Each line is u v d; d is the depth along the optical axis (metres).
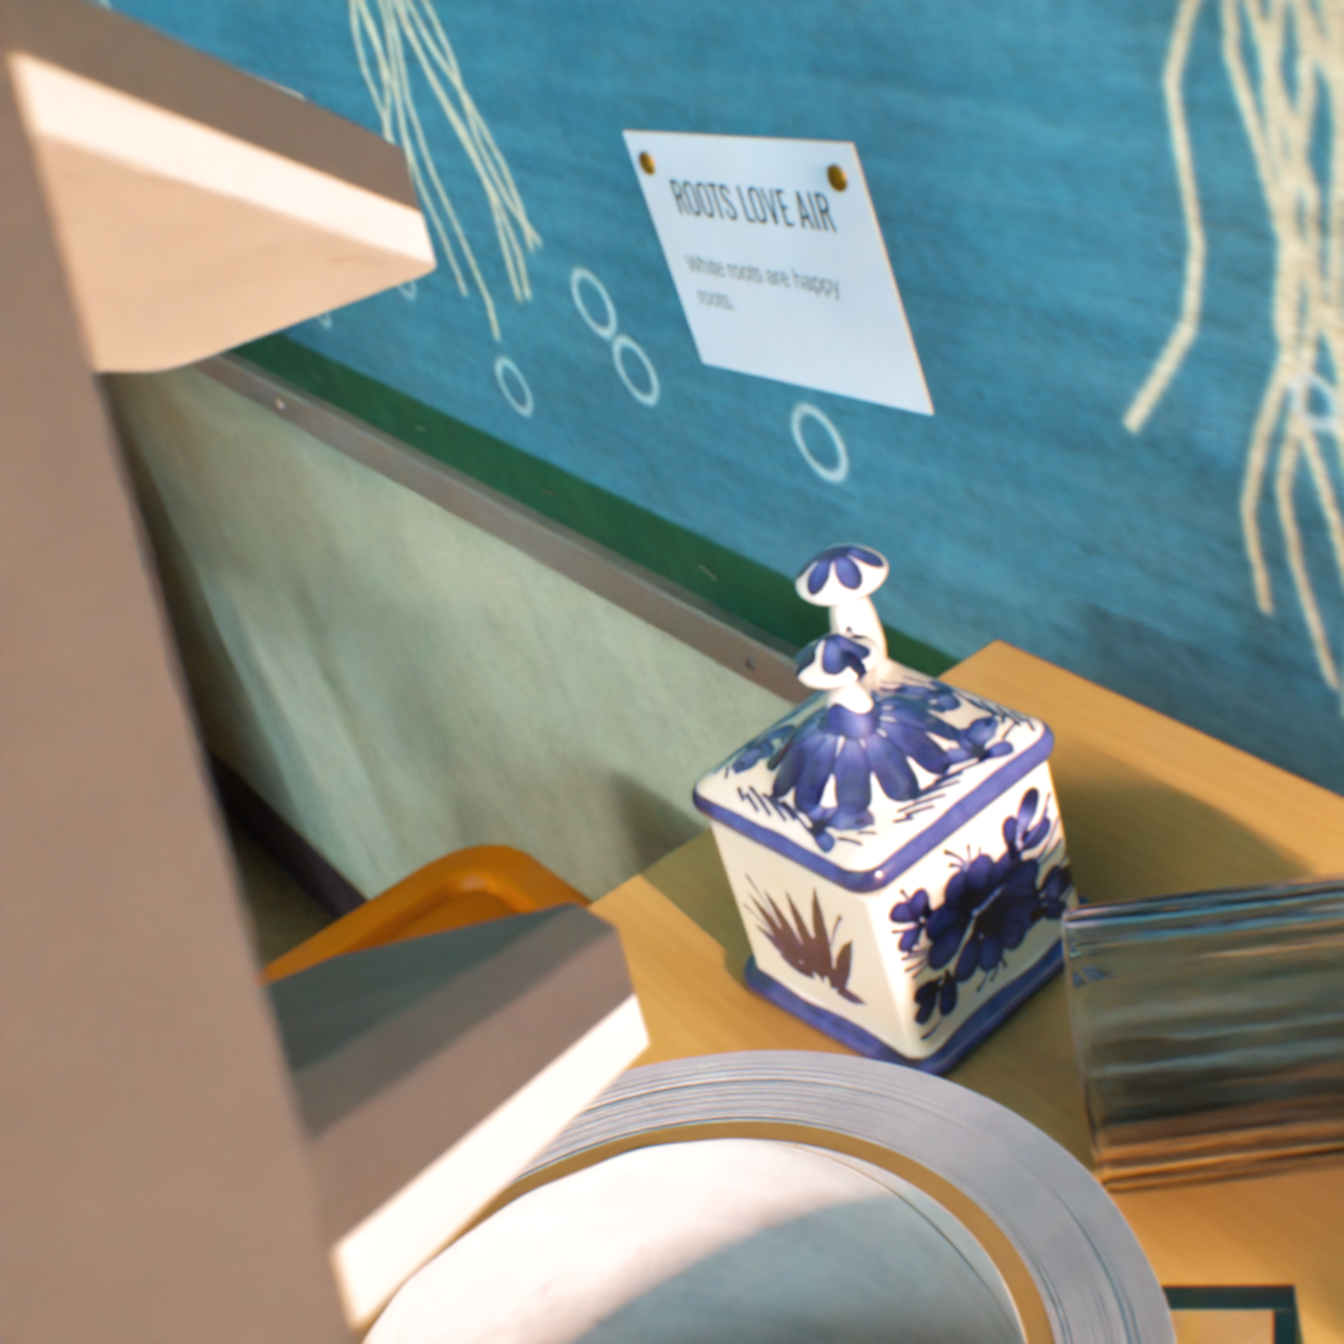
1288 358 0.551
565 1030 0.105
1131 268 0.587
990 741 0.515
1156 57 0.534
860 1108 0.246
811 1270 0.257
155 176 0.086
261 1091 0.054
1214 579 0.628
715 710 1.065
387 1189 0.081
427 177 0.986
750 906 0.551
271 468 1.572
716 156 0.746
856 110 0.661
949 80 0.612
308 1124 0.077
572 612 1.171
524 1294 0.255
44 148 0.079
